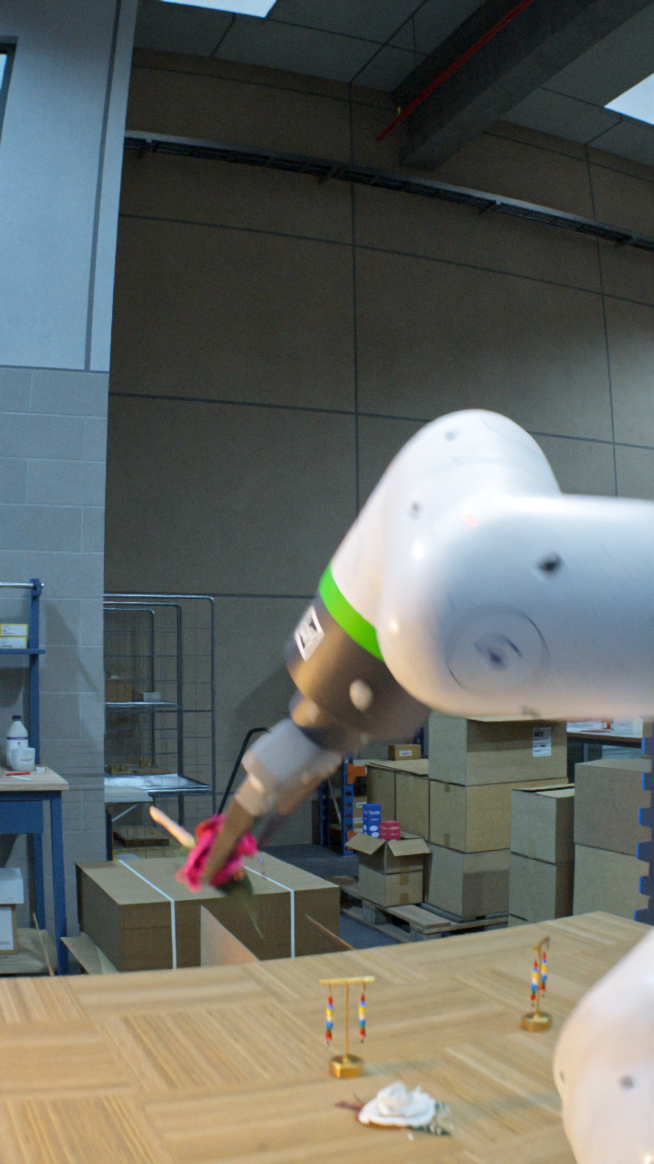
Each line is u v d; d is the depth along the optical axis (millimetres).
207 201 7505
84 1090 1023
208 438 7393
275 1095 1035
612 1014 601
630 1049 527
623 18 5675
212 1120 962
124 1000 1359
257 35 7273
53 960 3698
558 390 8599
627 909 3509
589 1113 510
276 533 7542
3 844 4192
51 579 4355
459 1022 1268
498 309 8428
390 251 8073
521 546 440
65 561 4383
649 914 3104
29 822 3570
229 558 7394
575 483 8594
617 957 1521
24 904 4203
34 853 4173
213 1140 912
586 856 3766
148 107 7366
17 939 3751
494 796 4655
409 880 4882
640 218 9175
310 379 7727
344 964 1561
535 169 8727
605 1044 557
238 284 7557
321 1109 996
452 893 4655
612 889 3602
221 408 7444
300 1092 1044
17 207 4380
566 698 450
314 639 617
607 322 8880
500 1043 1179
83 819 4333
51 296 4423
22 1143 869
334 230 7895
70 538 4398
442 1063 1123
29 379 4367
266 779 626
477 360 8306
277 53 7563
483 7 6725
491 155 8550
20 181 4389
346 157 7989
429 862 4879
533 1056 1126
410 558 453
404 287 8096
